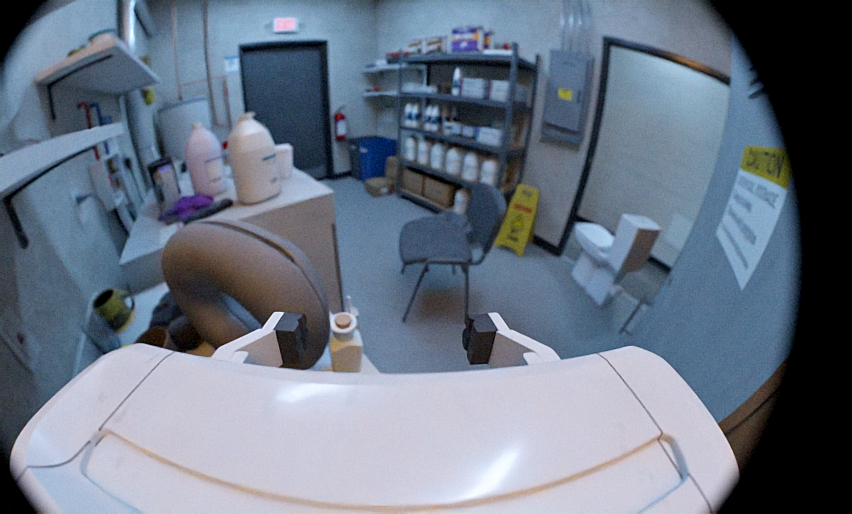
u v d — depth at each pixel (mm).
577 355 1378
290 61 2772
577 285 1934
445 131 2416
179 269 307
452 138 2336
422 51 2208
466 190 2581
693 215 1554
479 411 54
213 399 55
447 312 1763
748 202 121
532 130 2043
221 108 2527
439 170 2670
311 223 922
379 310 1790
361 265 2201
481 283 1999
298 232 909
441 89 2224
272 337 101
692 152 1353
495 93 1815
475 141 2155
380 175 3713
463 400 57
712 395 97
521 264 2193
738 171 154
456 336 1593
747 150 118
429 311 1775
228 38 2098
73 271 419
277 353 105
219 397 56
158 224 758
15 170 70
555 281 1990
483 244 1406
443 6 2057
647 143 1796
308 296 315
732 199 175
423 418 53
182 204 812
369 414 55
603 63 1221
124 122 1017
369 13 2786
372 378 67
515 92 1768
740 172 147
